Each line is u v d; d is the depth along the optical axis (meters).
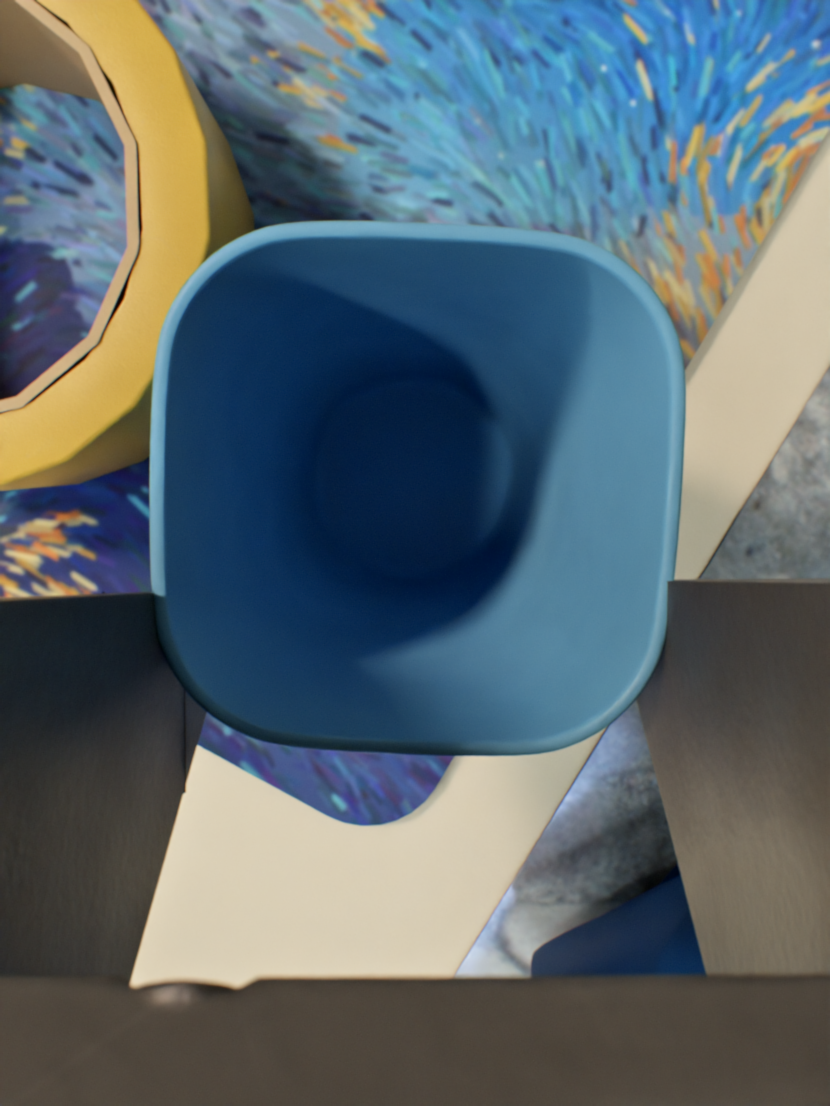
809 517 0.209
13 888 0.071
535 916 0.221
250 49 0.195
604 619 0.125
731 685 0.083
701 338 0.202
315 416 0.187
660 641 0.108
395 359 0.178
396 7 0.194
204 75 0.195
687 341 0.202
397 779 0.214
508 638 0.148
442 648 0.148
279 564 0.160
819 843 0.064
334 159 0.197
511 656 0.140
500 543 0.194
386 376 0.196
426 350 0.169
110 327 0.155
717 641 0.087
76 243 0.199
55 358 0.202
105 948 0.090
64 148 0.197
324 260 0.111
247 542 0.144
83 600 0.087
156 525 0.106
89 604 0.088
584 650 0.125
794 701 0.068
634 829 0.218
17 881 0.072
